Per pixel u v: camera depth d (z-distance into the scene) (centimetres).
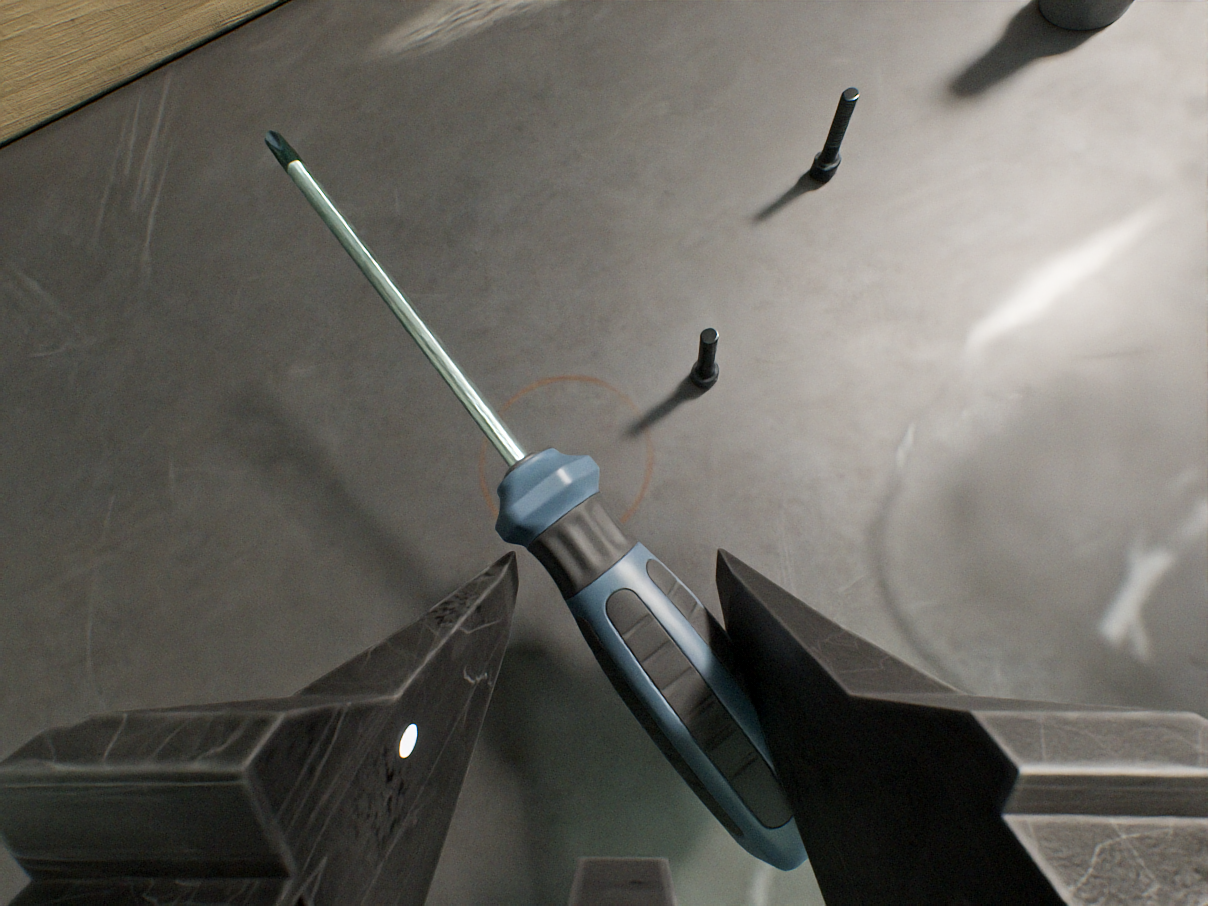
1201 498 13.4
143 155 26.1
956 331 15.8
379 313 20.4
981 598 13.7
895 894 5.9
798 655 7.9
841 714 6.8
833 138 16.6
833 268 17.2
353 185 22.7
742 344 17.1
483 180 21.3
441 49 24.2
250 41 27.2
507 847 14.1
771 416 16.2
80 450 21.3
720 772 9.5
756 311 17.3
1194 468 13.6
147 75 28.1
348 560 17.5
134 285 23.5
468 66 23.5
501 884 13.9
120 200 25.4
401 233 21.4
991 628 13.5
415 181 22.1
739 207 18.6
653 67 21.3
